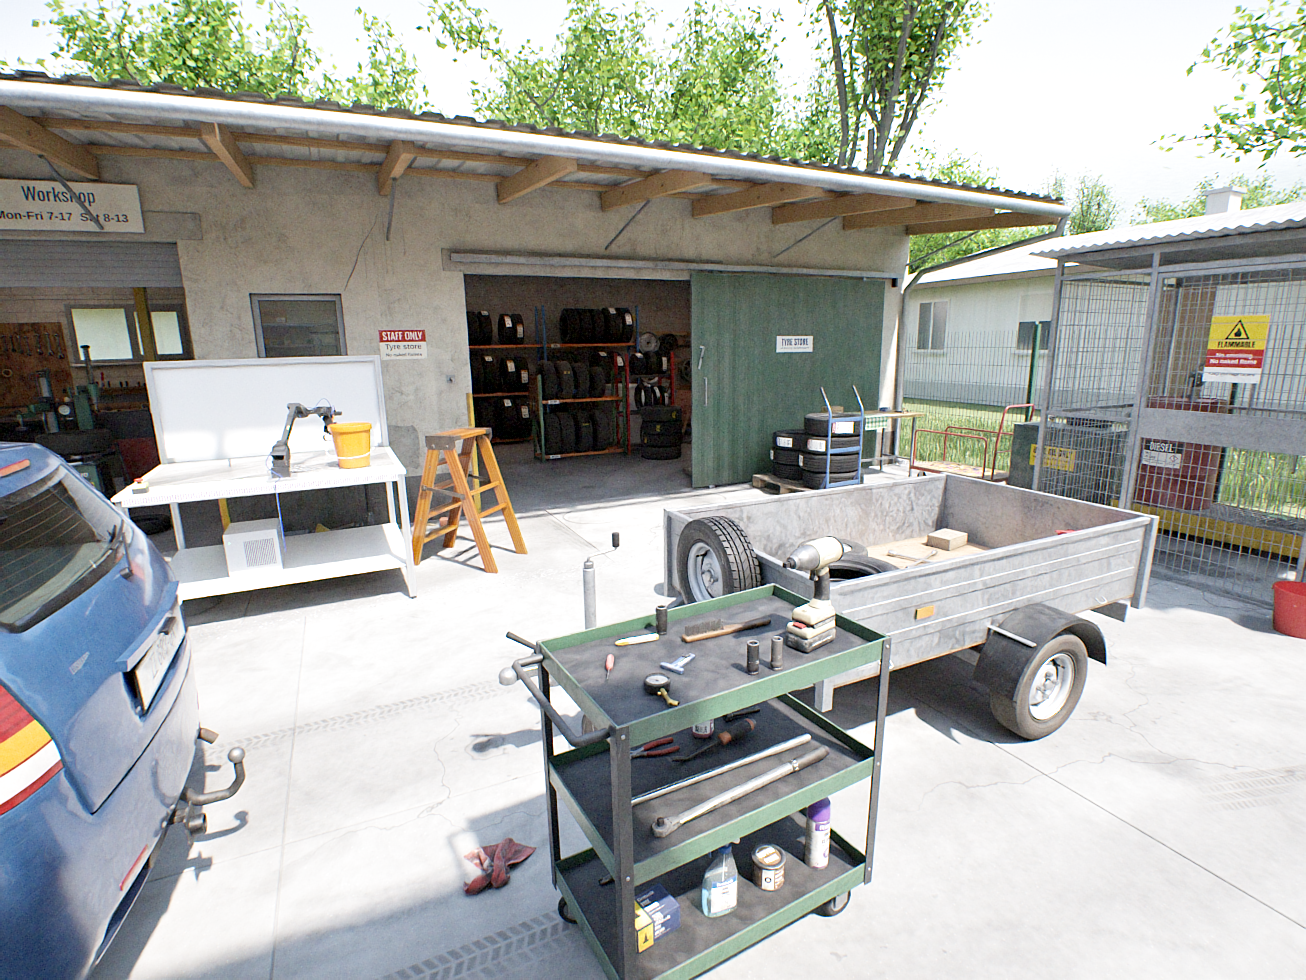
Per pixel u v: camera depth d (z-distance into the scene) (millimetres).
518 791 2396
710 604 1903
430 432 6090
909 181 5487
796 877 1783
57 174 3961
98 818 1420
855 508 3726
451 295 5929
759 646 1677
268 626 3875
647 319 12299
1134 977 1619
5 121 3271
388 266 5655
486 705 2985
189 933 1796
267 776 2489
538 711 2930
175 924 1824
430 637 3702
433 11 14320
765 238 7224
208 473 4094
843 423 6349
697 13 16336
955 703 2926
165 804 1746
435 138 3742
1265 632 3535
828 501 3626
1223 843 2049
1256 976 1600
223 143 3631
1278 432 3686
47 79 3132
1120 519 3101
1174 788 2318
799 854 1865
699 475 7360
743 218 7057
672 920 1610
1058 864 1996
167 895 1926
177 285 5198
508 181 5537
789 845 1900
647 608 4068
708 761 1757
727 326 7139
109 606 1649
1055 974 1638
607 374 11394
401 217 5621
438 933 1803
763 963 1699
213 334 5196
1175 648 3384
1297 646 3360
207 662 3424
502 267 6062
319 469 4159
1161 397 5519
